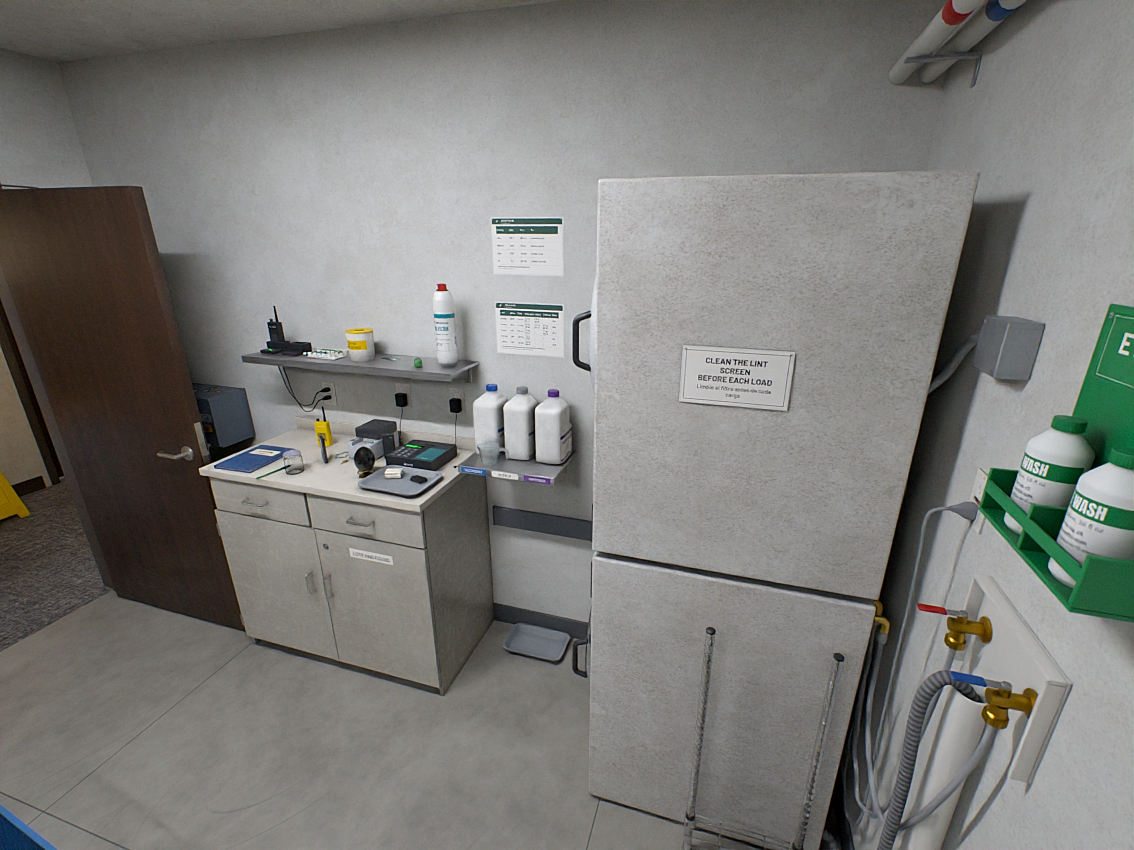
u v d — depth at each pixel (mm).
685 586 1400
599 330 1242
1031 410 885
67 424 2403
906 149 1542
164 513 2401
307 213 2195
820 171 1622
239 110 2134
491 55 1790
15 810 1728
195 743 1963
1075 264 809
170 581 2562
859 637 1301
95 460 2428
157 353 2080
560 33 1707
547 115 1799
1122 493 583
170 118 2241
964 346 1075
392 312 2230
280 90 2054
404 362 2141
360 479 2033
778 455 1214
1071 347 797
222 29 1934
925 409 1356
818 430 1170
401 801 1767
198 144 2242
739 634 1399
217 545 2361
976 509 1015
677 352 1205
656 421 1274
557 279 1974
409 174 2011
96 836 1655
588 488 2228
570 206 1874
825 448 1178
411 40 1850
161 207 2408
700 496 1304
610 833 1677
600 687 1604
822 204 1029
